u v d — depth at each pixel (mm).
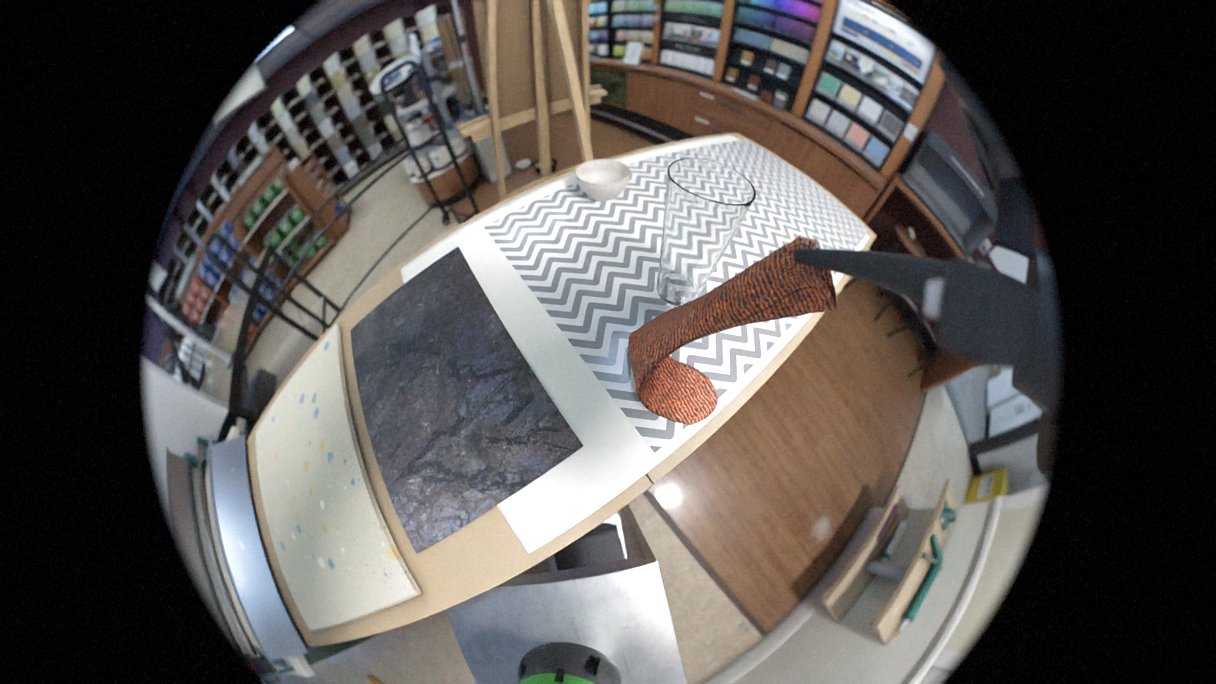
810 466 1027
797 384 1181
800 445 1069
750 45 820
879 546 581
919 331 1214
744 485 1024
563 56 438
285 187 930
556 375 320
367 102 1647
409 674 589
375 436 290
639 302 353
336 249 1825
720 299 209
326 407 300
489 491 268
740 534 945
